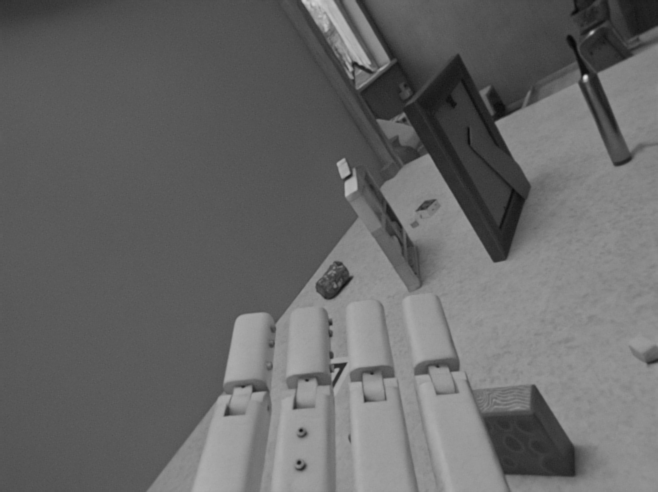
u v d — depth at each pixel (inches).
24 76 25.97
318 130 43.97
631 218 19.06
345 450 18.08
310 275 38.49
